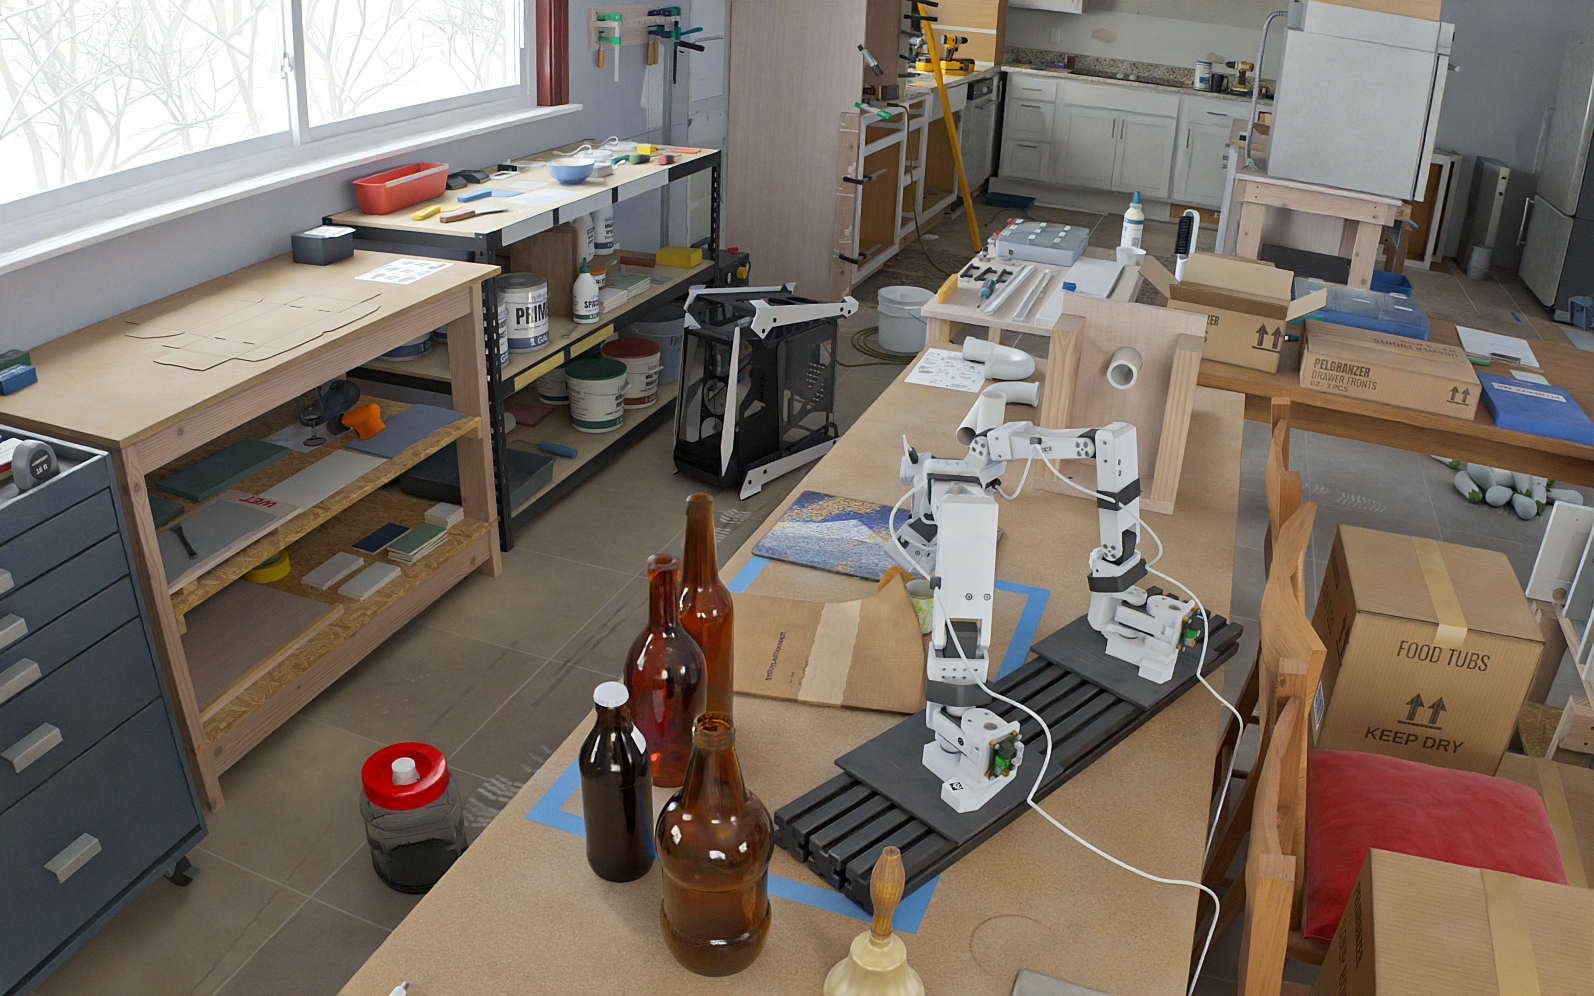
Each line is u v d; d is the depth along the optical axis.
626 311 3.731
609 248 4.355
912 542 1.203
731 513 3.616
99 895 1.783
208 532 2.285
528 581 3.184
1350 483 4.086
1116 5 7.982
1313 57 4.175
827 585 1.531
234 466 2.602
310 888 2.100
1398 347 2.710
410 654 2.833
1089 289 3.067
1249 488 3.992
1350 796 1.626
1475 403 2.530
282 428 2.858
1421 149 4.175
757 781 1.173
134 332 2.327
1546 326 6.398
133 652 1.802
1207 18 7.813
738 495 3.729
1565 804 2.010
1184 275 2.938
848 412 4.406
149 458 1.959
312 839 2.220
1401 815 1.557
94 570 1.695
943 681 1.111
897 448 1.941
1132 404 1.816
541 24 3.897
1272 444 1.940
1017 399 2.142
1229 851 2.029
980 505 1.084
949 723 1.097
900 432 2.003
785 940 0.983
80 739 1.711
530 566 3.258
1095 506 1.784
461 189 3.412
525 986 0.915
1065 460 1.881
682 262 4.231
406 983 0.895
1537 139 7.362
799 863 1.070
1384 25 4.033
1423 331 3.020
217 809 2.261
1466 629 1.754
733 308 3.581
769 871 1.058
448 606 3.044
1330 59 4.156
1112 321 1.772
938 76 6.294
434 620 2.979
